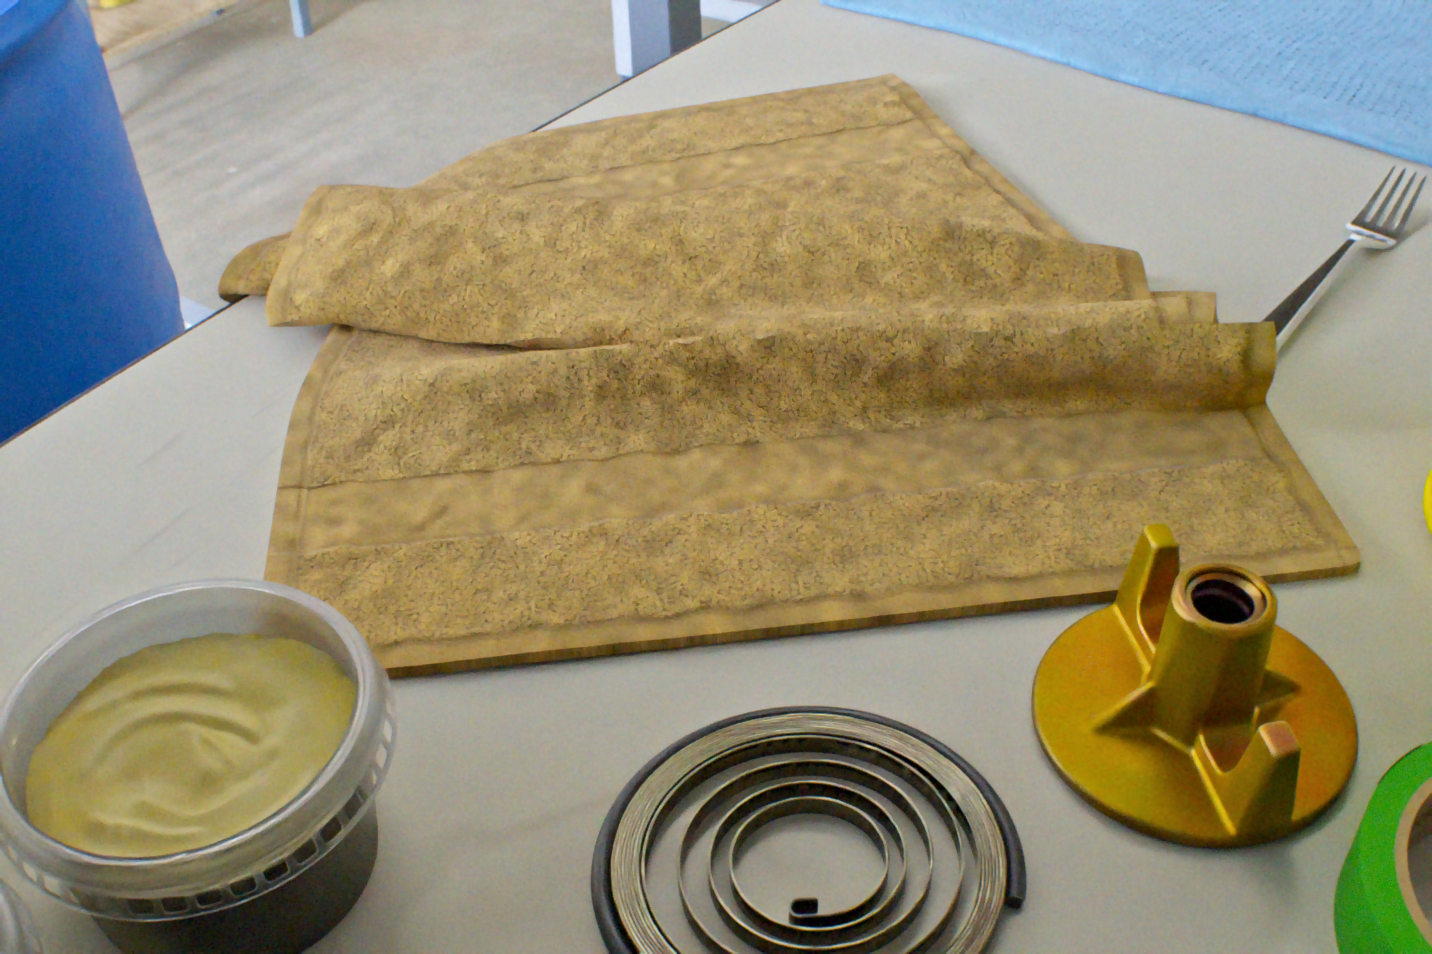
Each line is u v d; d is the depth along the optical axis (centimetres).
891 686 40.5
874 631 42.2
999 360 47.2
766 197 61.9
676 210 56.0
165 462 49.9
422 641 41.9
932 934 33.5
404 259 55.0
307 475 48.1
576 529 45.5
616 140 66.8
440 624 42.4
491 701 40.6
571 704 40.4
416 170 261.3
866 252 53.9
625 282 53.6
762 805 37.3
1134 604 40.5
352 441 49.5
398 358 53.1
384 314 53.6
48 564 45.8
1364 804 36.2
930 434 48.5
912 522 45.1
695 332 51.2
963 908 34.6
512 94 285.9
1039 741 38.4
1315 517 44.6
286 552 45.1
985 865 34.8
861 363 48.0
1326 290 55.8
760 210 56.1
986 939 33.2
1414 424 48.8
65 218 82.5
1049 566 43.3
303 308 54.3
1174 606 36.1
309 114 284.2
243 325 56.7
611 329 51.6
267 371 54.0
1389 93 70.0
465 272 54.4
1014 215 60.1
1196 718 36.8
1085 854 35.7
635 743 39.2
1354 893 32.1
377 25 321.3
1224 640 35.2
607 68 294.0
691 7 112.1
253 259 57.4
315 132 277.2
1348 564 42.8
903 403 49.0
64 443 51.1
